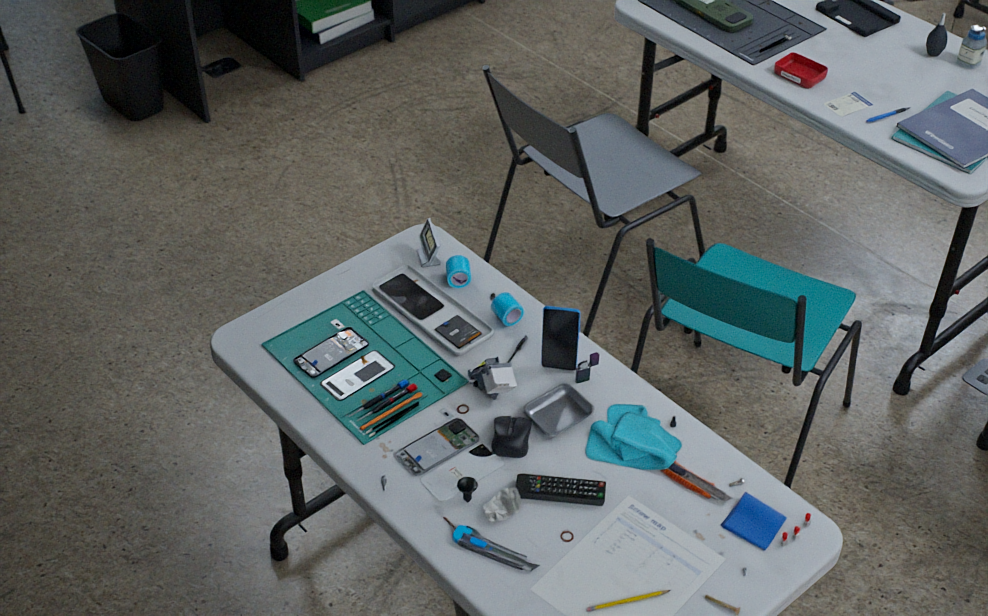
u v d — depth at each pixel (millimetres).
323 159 4403
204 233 4107
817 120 3309
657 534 2317
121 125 4548
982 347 3739
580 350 2665
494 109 4631
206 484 3350
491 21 5085
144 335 3761
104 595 3097
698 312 3172
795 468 3126
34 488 3338
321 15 4735
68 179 4314
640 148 3685
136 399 3572
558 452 2460
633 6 3706
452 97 4687
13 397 3576
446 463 2437
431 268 2854
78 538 3221
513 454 2439
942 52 3529
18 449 3436
